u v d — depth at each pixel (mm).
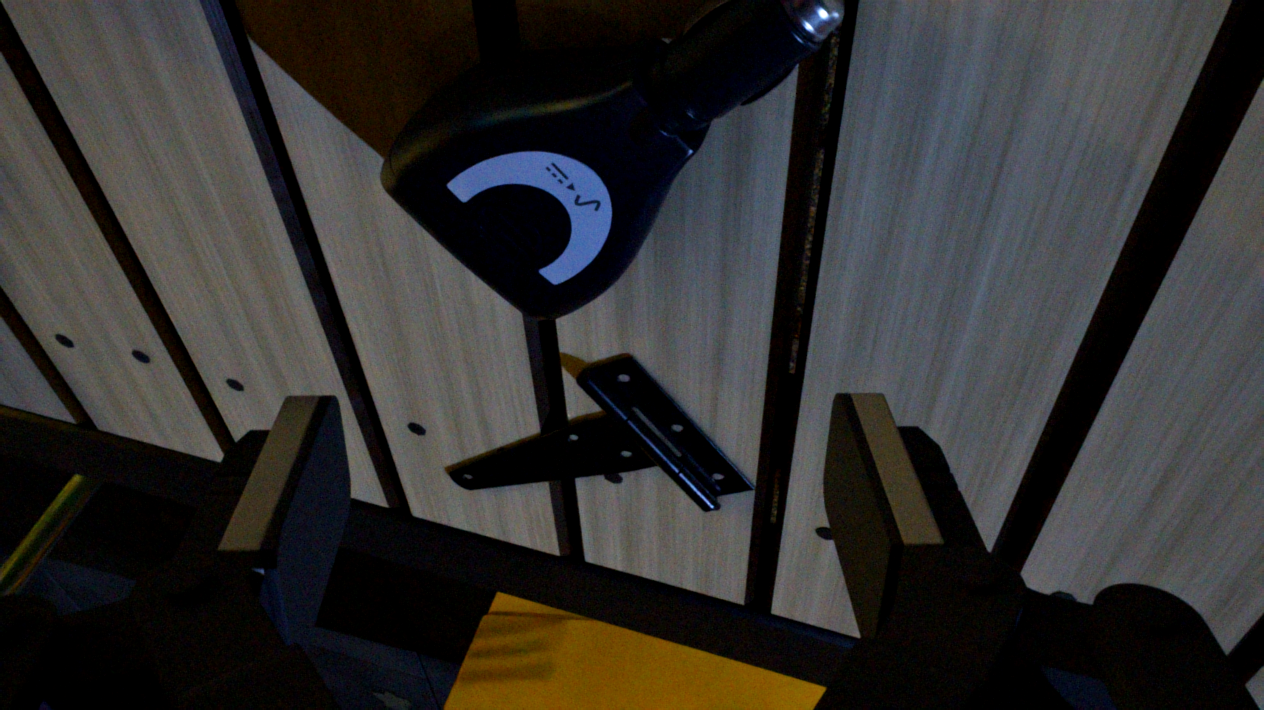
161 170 376
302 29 308
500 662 2152
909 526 140
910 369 334
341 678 3133
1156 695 116
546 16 278
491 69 280
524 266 293
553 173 269
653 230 324
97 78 351
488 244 291
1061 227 278
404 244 365
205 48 326
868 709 108
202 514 147
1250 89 238
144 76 344
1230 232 264
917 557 138
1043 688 128
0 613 123
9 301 490
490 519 492
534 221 280
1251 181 252
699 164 299
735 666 1904
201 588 127
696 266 330
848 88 267
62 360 507
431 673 2876
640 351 369
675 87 252
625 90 253
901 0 246
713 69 245
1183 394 307
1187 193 263
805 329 338
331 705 107
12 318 495
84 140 377
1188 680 118
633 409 395
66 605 3412
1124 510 351
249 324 433
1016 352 315
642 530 457
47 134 382
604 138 260
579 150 263
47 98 375
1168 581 371
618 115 256
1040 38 242
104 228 417
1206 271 274
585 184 269
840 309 324
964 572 129
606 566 491
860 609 154
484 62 288
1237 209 259
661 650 1997
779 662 506
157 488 581
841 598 447
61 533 2073
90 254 431
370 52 306
